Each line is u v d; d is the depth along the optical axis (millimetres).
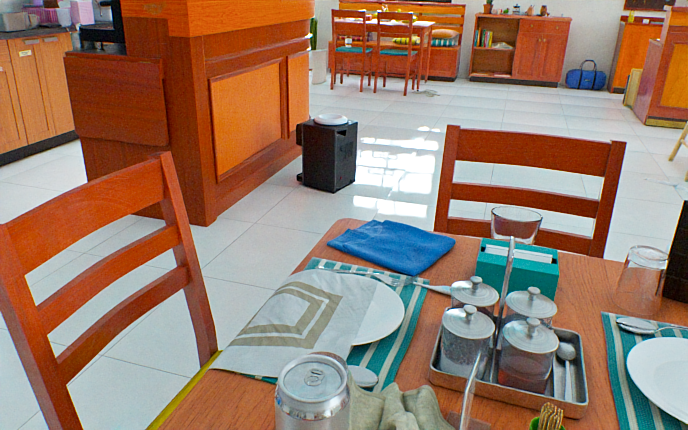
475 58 7464
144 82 2604
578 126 5155
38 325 790
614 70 6727
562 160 1284
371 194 3390
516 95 6505
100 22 4329
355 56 6424
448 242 1033
